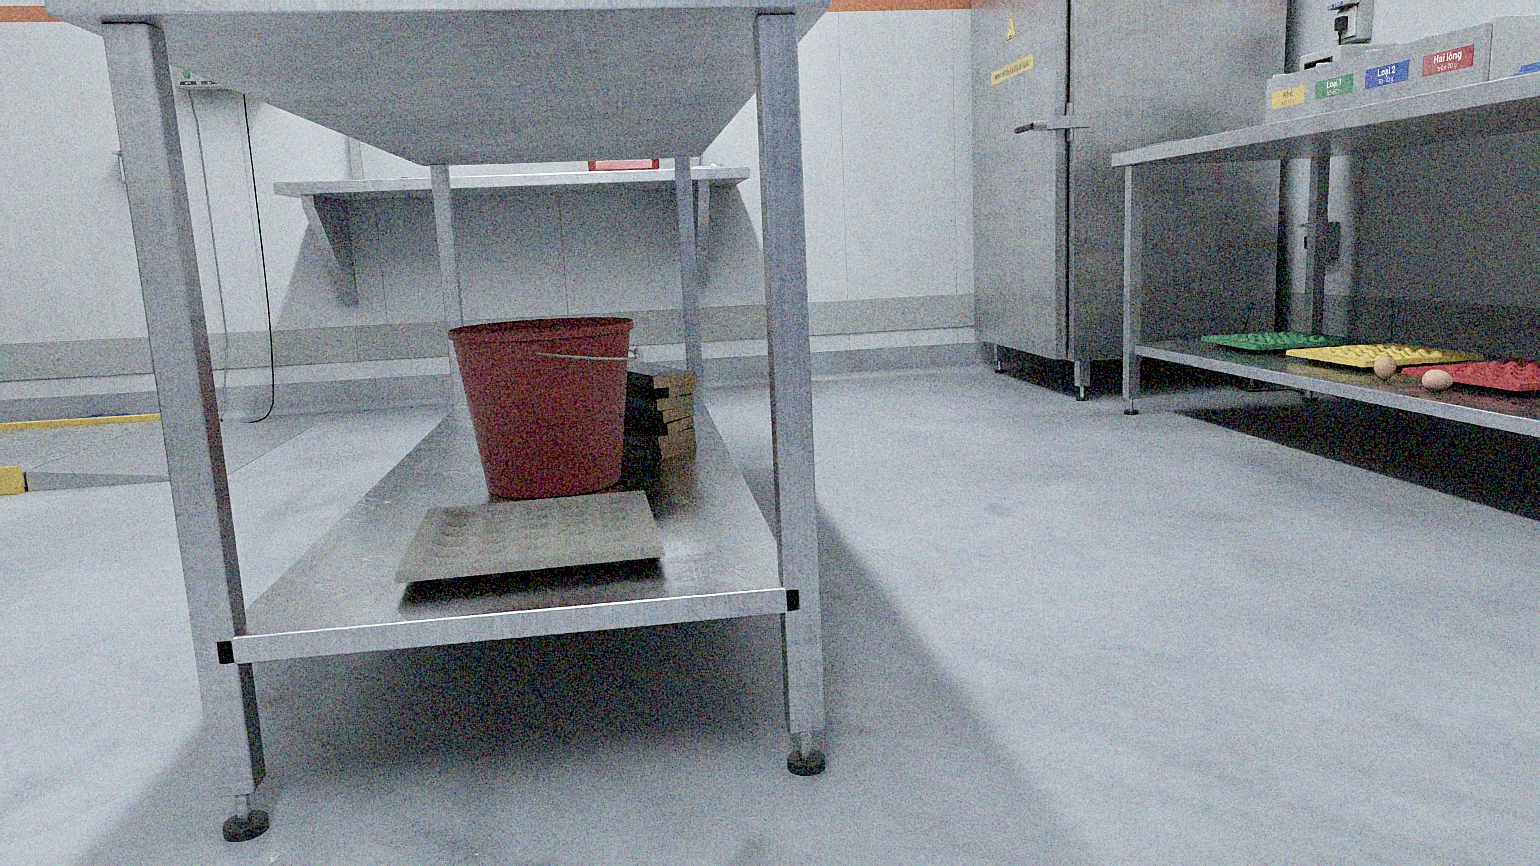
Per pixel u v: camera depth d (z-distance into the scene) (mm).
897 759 1229
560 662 1563
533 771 1241
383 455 3259
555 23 1065
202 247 4110
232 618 1089
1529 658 1433
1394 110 2097
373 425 3850
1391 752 1199
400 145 2172
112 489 2943
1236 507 2234
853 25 4307
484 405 1609
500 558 1256
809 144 4359
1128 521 2165
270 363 4205
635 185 3971
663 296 4378
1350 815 1078
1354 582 1751
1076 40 3447
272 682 1542
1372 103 2336
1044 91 3598
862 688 1425
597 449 1646
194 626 1083
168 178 1013
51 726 1433
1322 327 3549
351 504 2630
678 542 1356
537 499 1508
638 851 1068
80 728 1421
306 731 1376
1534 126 2480
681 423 1924
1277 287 3787
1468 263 2938
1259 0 3508
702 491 1628
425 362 4291
